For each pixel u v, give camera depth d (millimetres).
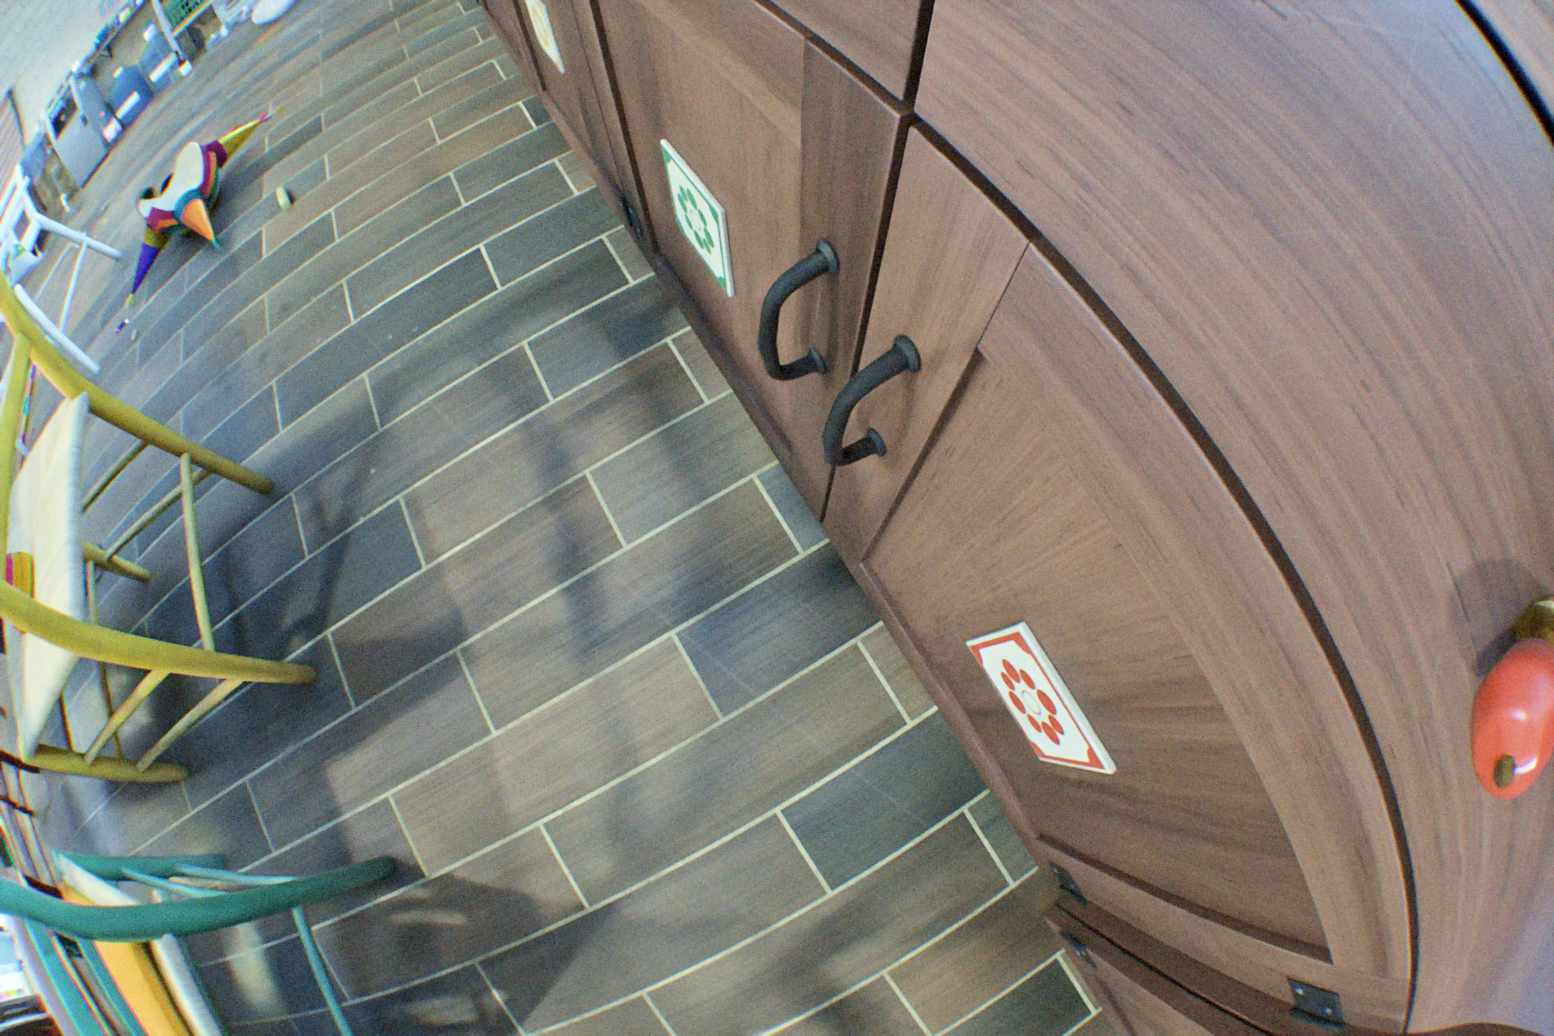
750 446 873
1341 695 133
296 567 815
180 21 1239
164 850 638
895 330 295
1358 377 96
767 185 352
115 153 1449
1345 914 142
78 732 680
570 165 1060
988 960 654
